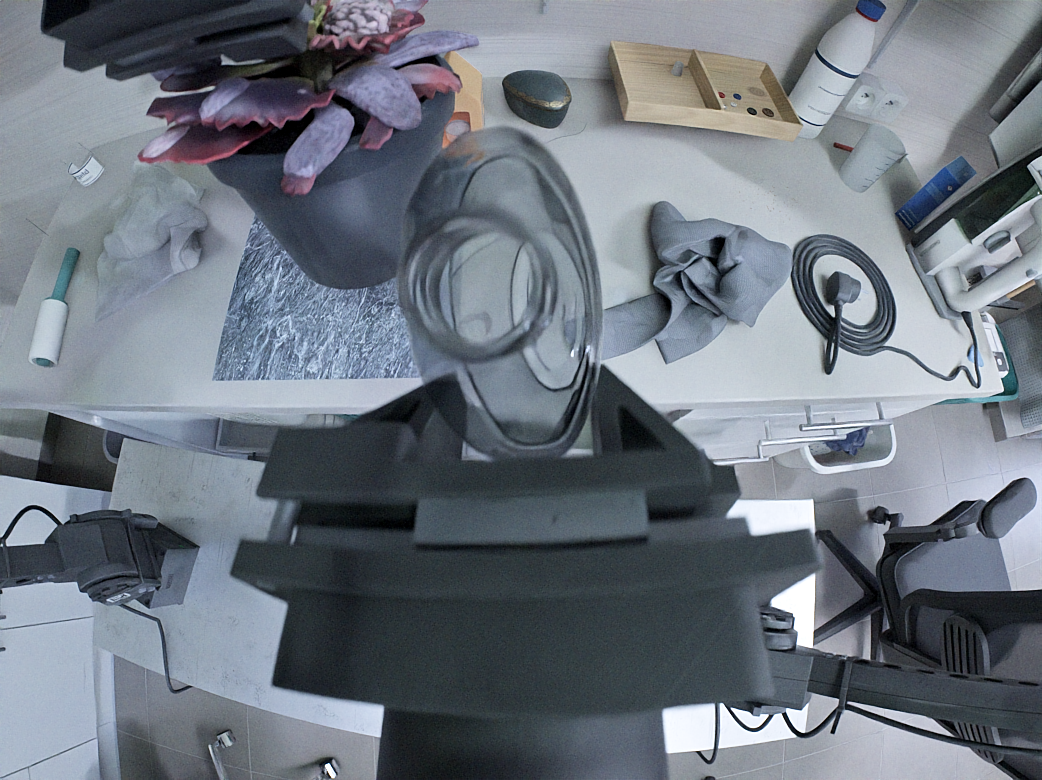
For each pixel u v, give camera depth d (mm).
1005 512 607
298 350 491
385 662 58
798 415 670
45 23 74
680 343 488
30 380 481
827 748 1019
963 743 163
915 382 484
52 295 491
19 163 626
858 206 583
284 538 76
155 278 527
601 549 63
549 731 52
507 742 51
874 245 557
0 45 378
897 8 432
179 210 505
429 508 74
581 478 72
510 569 63
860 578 1082
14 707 632
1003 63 444
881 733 1015
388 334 498
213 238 553
